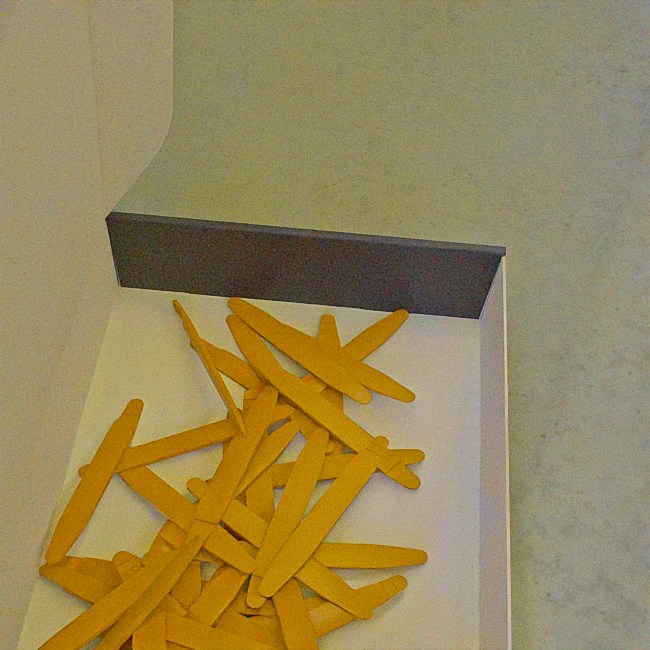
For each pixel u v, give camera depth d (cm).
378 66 83.8
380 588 55.1
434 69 83.9
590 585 57.1
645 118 81.5
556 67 84.9
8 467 47.3
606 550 58.4
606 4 90.7
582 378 65.7
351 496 57.4
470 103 81.6
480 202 74.9
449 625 55.1
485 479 58.8
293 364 65.1
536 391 64.9
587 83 83.8
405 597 55.9
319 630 53.4
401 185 75.5
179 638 50.3
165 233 62.9
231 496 56.5
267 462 59.1
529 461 61.8
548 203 75.2
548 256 72.0
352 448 59.8
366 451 59.7
